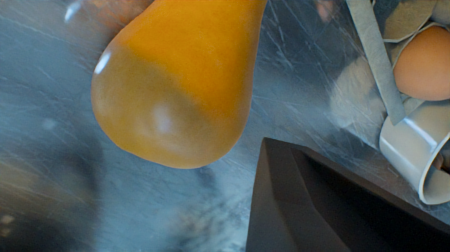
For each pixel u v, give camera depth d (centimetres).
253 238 5.5
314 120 30.0
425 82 24.5
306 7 24.7
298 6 24.4
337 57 27.8
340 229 6.5
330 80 28.6
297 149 8.7
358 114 31.8
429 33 24.8
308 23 25.3
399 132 31.8
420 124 30.5
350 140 33.0
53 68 20.1
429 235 6.0
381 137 33.7
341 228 6.5
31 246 25.0
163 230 29.1
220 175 28.8
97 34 20.2
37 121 21.1
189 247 31.2
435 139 29.3
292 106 28.4
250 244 5.6
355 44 27.9
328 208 7.0
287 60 26.1
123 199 26.1
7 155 21.4
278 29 24.6
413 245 6.2
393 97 26.8
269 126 28.4
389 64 25.0
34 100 20.5
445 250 5.7
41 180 23.0
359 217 7.1
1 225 23.3
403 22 25.1
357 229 6.7
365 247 6.2
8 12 18.1
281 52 25.6
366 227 6.8
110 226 26.8
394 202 6.7
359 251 6.1
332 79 28.7
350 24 26.8
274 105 27.6
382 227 6.7
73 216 25.2
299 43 25.8
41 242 25.1
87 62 20.7
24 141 21.4
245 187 30.5
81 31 19.8
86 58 20.6
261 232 5.2
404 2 25.3
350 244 6.2
